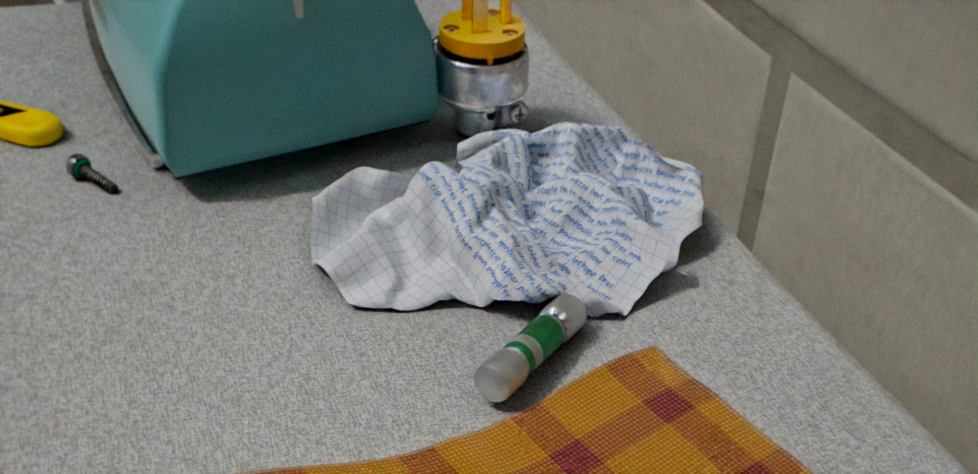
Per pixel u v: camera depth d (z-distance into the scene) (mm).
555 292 382
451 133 488
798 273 538
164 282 399
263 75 424
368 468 330
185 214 432
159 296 393
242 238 422
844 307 509
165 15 409
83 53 530
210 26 405
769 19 520
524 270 381
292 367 366
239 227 427
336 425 346
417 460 333
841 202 496
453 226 393
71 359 366
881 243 476
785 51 513
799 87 507
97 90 504
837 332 518
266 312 388
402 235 406
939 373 460
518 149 443
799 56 504
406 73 454
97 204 435
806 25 493
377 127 465
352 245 394
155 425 344
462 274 396
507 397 347
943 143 432
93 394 353
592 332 386
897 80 447
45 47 532
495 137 457
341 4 425
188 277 402
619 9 652
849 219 493
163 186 447
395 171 463
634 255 402
